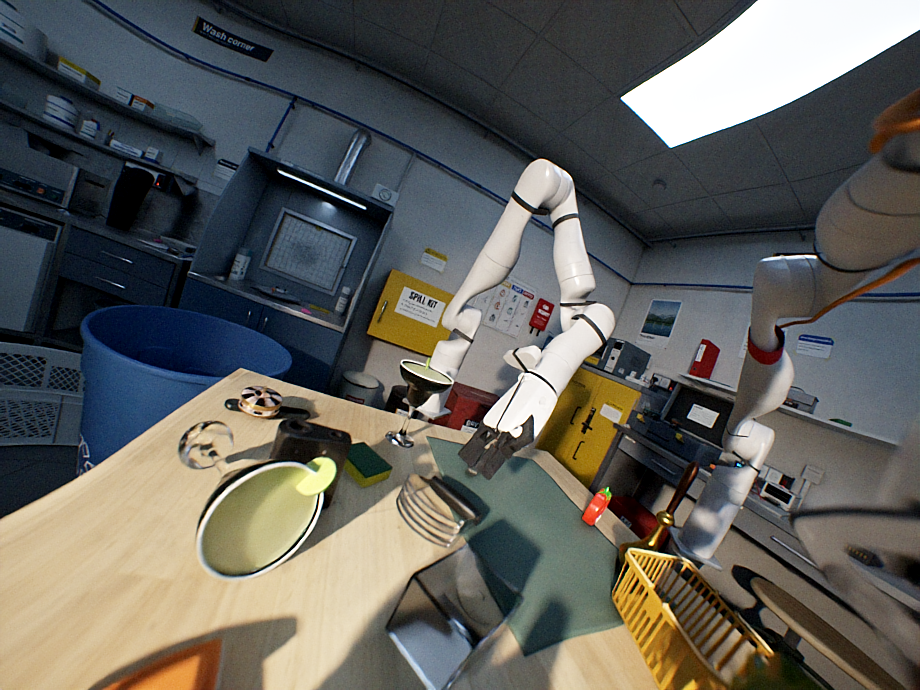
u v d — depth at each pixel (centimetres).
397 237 221.3
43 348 95.3
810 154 108.5
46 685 11.5
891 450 96.2
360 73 187.2
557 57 136.9
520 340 271.2
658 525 39.3
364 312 224.5
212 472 29.1
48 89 131.0
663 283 257.0
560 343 47.9
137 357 80.8
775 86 91.5
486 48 148.5
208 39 147.3
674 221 242.5
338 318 184.9
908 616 8.4
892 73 81.3
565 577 35.2
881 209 14.3
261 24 150.9
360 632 19.9
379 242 164.1
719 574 136.3
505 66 158.6
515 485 57.9
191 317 96.0
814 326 134.0
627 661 23.2
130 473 22.4
